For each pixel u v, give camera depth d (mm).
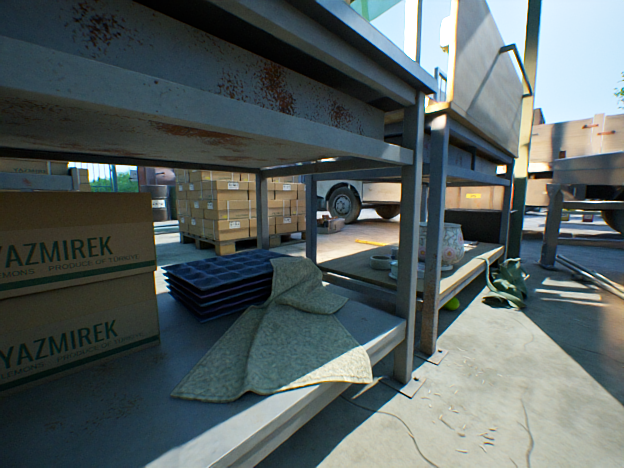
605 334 988
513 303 1268
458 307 1243
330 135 428
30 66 189
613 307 1227
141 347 559
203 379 467
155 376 480
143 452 336
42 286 440
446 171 809
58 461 322
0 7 224
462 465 510
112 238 505
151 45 307
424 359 845
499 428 591
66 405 410
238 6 305
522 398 679
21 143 568
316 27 386
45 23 244
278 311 716
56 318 461
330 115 538
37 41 241
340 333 625
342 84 671
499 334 997
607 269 1867
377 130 668
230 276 749
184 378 469
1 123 411
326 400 482
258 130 331
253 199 2465
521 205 2056
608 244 1757
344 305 795
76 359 485
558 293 1411
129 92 233
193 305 689
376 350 602
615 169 1315
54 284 451
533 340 953
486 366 810
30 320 438
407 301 699
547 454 528
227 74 376
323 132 416
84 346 491
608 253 2379
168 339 606
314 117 506
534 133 2808
